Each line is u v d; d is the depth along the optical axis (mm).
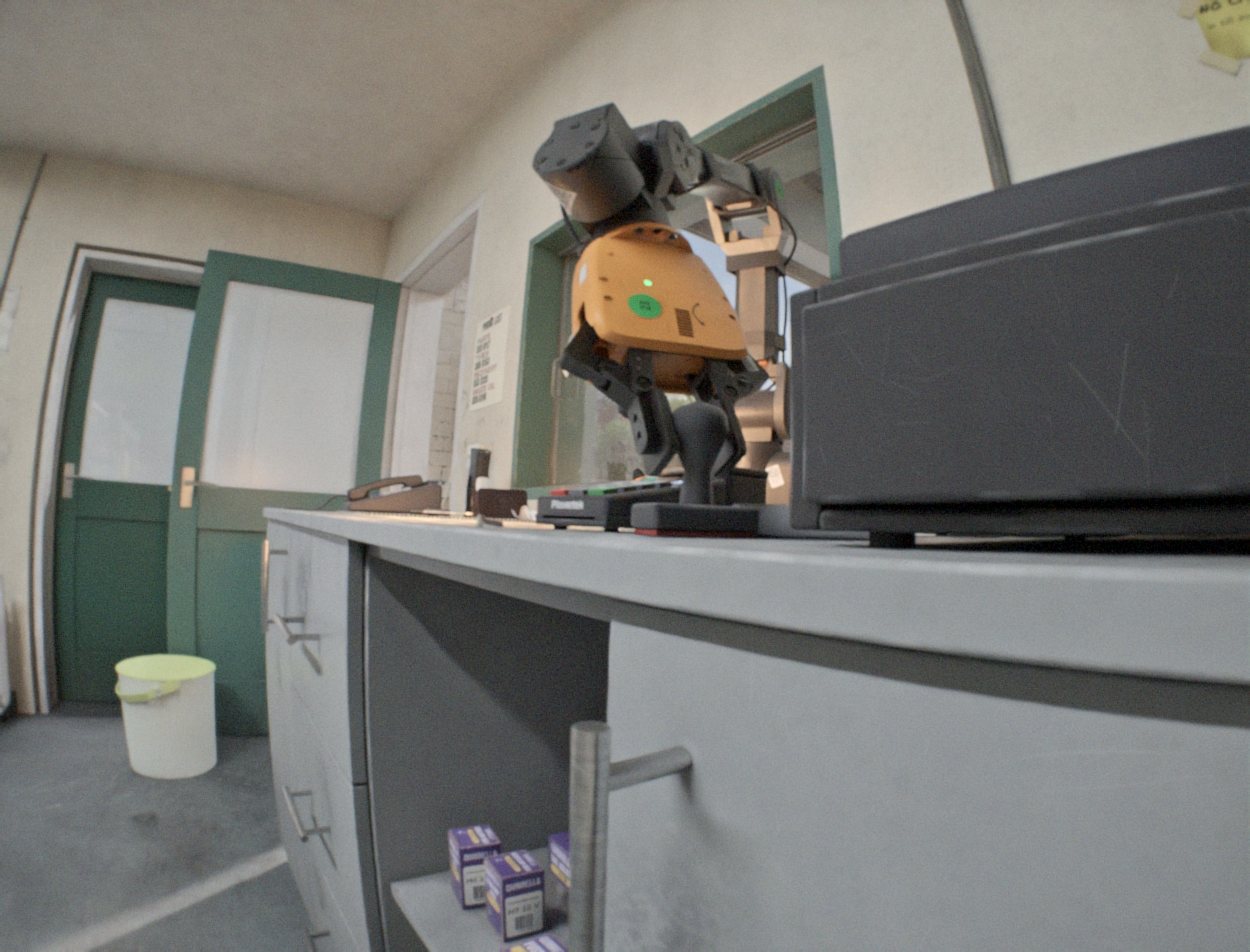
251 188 2313
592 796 168
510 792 673
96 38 1212
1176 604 85
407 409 2505
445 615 643
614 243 381
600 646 766
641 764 182
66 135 1645
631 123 1188
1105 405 131
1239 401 104
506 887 494
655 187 422
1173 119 426
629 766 180
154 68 1424
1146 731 93
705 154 509
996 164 572
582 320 380
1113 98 473
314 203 2512
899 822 133
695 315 364
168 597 1862
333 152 2110
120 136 1745
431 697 625
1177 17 399
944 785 126
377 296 2388
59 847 976
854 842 142
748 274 700
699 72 1024
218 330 2007
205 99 1647
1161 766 89
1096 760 100
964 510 175
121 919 819
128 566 2125
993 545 246
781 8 863
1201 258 110
